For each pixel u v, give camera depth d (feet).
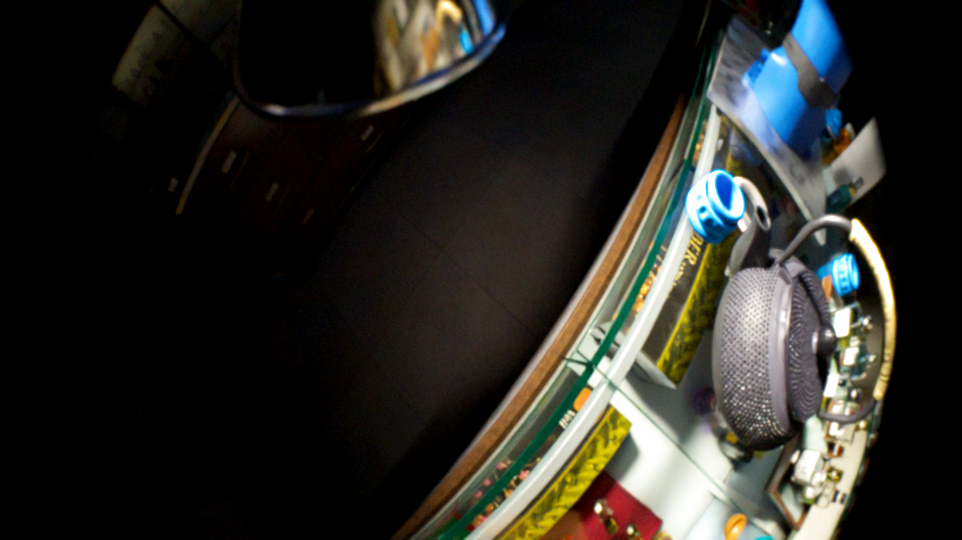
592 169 3.694
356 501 3.458
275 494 3.813
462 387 3.503
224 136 1.973
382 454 3.550
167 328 6.040
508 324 3.537
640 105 3.703
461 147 4.367
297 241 3.847
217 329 5.449
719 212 0.503
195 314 6.187
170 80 3.212
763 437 0.274
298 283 4.704
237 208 2.615
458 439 3.352
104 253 2.705
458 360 3.599
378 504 3.371
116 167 2.329
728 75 0.642
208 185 2.073
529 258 3.658
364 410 3.777
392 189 4.539
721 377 0.424
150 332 5.166
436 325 3.787
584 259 3.455
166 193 4.548
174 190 1.679
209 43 3.622
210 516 2.047
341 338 4.155
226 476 3.029
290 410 4.150
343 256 4.506
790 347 0.236
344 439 3.753
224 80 2.570
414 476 3.363
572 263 3.488
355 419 3.782
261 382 4.506
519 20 4.914
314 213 3.866
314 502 3.618
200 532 1.611
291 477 3.846
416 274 4.042
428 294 3.921
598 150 3.733
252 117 2.175
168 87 3.278
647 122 3.605
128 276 4.207
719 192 0.564
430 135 4.613
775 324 0.289
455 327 3.711
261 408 4.376
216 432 3.537
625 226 1.435
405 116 4.257
